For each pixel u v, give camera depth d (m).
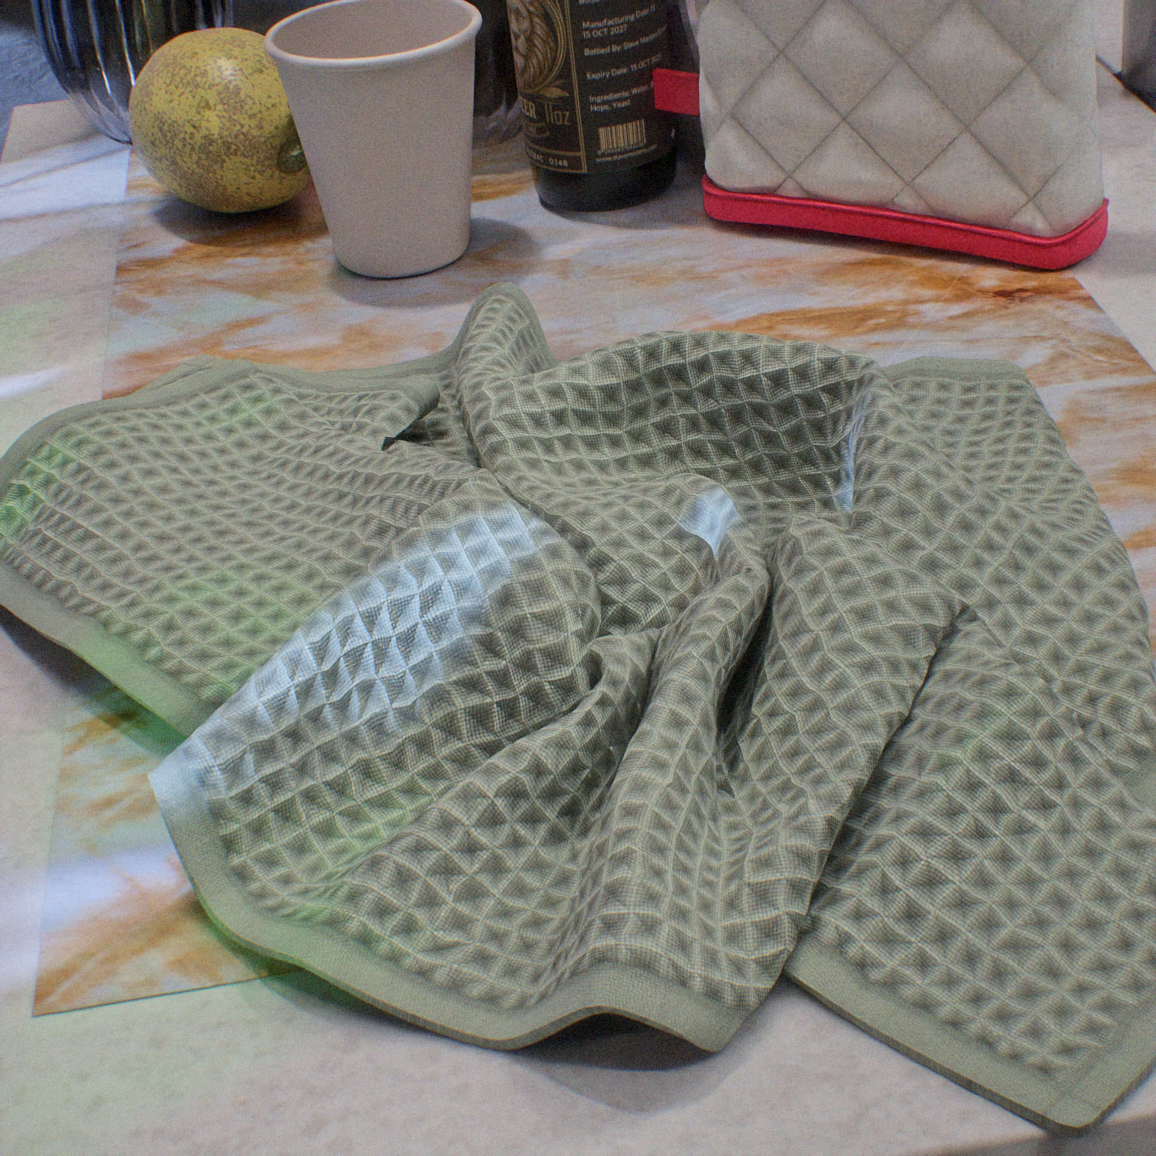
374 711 0.548
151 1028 0.492
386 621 0.549
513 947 0.499
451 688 0.552
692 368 0.665
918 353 0.749
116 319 0.831
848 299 0.791
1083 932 0.483
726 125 0.835
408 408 0.705
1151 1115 0.446
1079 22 0.763
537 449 0.655
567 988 0.466
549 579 0.552
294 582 0.611
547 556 0.557
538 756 0.520
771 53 0.813
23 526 0.665
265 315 0.822
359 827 0.540
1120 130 0.913
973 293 0.787
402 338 0.795
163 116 0.873
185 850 0.518
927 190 0.805
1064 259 0.793
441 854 0.505
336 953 0.489
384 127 0.801
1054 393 0.715
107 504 0.647
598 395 0.664
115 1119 0.468
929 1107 0.452
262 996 0.498
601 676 0.550
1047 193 0.787
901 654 0.536
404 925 0.496
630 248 0.848
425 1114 0.462
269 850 0.528
